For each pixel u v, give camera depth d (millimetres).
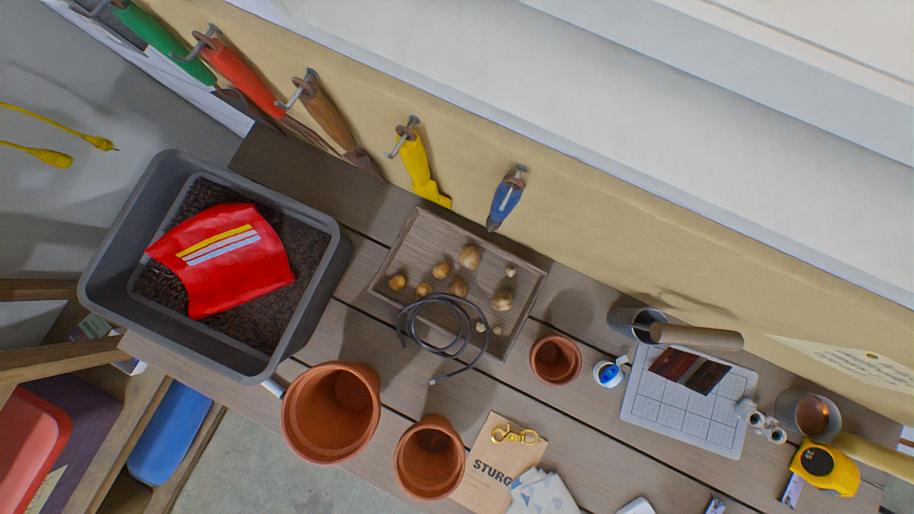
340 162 703
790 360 555
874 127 251
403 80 309
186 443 1249
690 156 273
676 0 238
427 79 288
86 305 517
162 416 1195
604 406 634
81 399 887
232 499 1404
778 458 620
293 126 557
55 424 761
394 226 684
